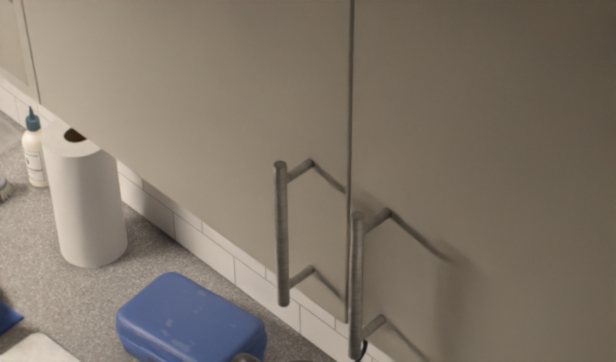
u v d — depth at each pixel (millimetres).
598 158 865
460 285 1047
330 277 1191
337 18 1004
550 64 858
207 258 2067
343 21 1000
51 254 2101
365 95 1023
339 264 1169
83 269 2073
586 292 937
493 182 957
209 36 1152
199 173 1283
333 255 1169
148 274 2062
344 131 1067
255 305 2006
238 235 1283
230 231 1292
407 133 1005
